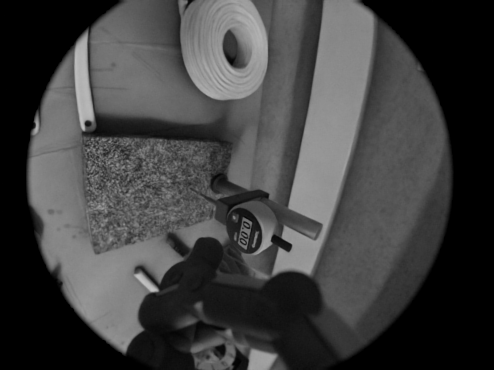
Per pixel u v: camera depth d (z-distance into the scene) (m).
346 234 0.411
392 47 0.279
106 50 0.199
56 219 0.211
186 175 0.300
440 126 0.255
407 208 0.319
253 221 0.197
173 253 0.385
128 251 0.306
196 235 0.421
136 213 0.256
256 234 0.197
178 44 0.262
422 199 0.298
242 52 0.323
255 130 0.460
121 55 0.214
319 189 0.387
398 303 0.343
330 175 0.366
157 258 0.358
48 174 0.193
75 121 0.201
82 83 0.188
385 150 0.330
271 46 0.445
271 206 0.271
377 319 0.380
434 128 0.264
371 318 0.391
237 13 0.254
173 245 0.361
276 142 0.493
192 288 0.061
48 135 0.182
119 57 0.213
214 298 0.056
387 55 0.290
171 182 0.283
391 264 0.351
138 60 0.231
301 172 0.408
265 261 0.607
